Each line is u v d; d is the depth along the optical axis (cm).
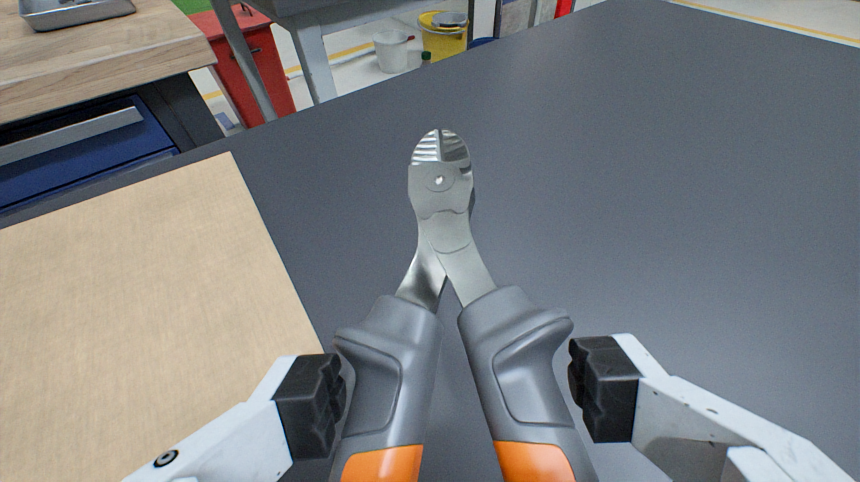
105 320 23.6
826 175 32.2
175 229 29.0
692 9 62.6
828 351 21.4
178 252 27.4
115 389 20.5
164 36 43.1
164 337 22.6
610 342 8.2
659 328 22.7
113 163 49.7
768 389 20.1
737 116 39.1
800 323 22.7
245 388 20.4
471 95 43.6
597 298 24.2
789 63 47.5
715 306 23.6
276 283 25.2
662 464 7.0
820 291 24.2
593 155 35.0
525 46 53.3
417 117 40.5
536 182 32.4
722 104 40.9
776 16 278.1
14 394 20.5
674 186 31.7
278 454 7.4
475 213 30.0
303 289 25.3
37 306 24.4
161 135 51.5
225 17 94.5
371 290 25.1
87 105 44.4
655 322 23.0
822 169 32.8
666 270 25.6
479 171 33.7
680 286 24.7
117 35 43.7
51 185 46.7
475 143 36.8
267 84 163.5
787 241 27.2
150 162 51.7
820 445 18.2
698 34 54.9
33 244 28.3
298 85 217.6
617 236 27.9
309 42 56.3
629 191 31.4
